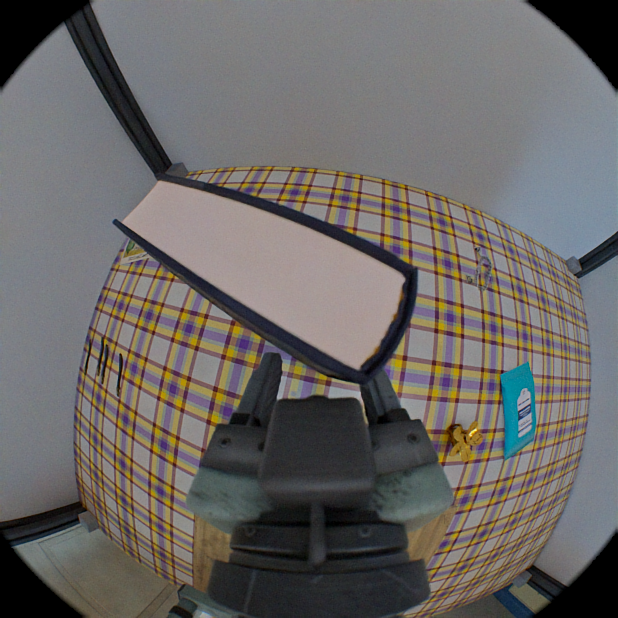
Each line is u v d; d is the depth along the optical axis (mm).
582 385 186
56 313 204
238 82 194
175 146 323
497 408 215
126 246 341
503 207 287
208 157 362
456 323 260
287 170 371
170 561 140
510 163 195
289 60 158
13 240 86
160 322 283
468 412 220
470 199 315
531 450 177
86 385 251
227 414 239
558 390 200
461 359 244
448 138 220
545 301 258
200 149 338
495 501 159
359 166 340
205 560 147
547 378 213
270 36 116
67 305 229
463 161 246
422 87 156
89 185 209
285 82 196
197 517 179
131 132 233
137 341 275
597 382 157
